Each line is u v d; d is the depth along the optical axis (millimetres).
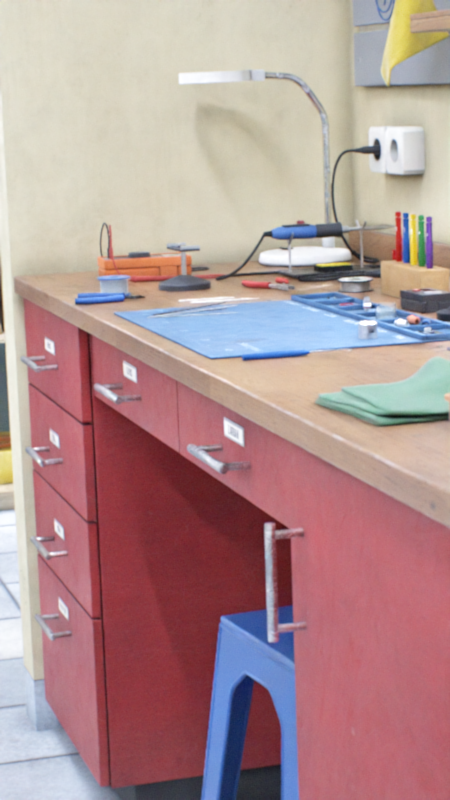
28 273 3253
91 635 2876
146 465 2846
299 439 1758
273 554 1798
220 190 3332
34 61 3199
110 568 2854
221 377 2013
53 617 3134
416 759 1561
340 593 1716
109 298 2760
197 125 3301
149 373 2450
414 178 3114
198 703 2931
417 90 3070
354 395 1793
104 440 2820
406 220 2691
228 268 3226
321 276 3002
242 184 3342
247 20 3298
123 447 2831
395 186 3200
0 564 4607
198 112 3298
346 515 1682
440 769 1510
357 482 1646
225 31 3290
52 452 3067
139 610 2879
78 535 2910
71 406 2879
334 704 1759
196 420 2239
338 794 1770
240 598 2925
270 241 3374
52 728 3395
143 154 3280
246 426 2036
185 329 2403
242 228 3355
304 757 1865
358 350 2179
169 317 2536
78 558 2926
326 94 3362
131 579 2867
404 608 1560
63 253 3266
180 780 2954
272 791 3004
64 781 3135
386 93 3204
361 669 1677
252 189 3349
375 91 3254
